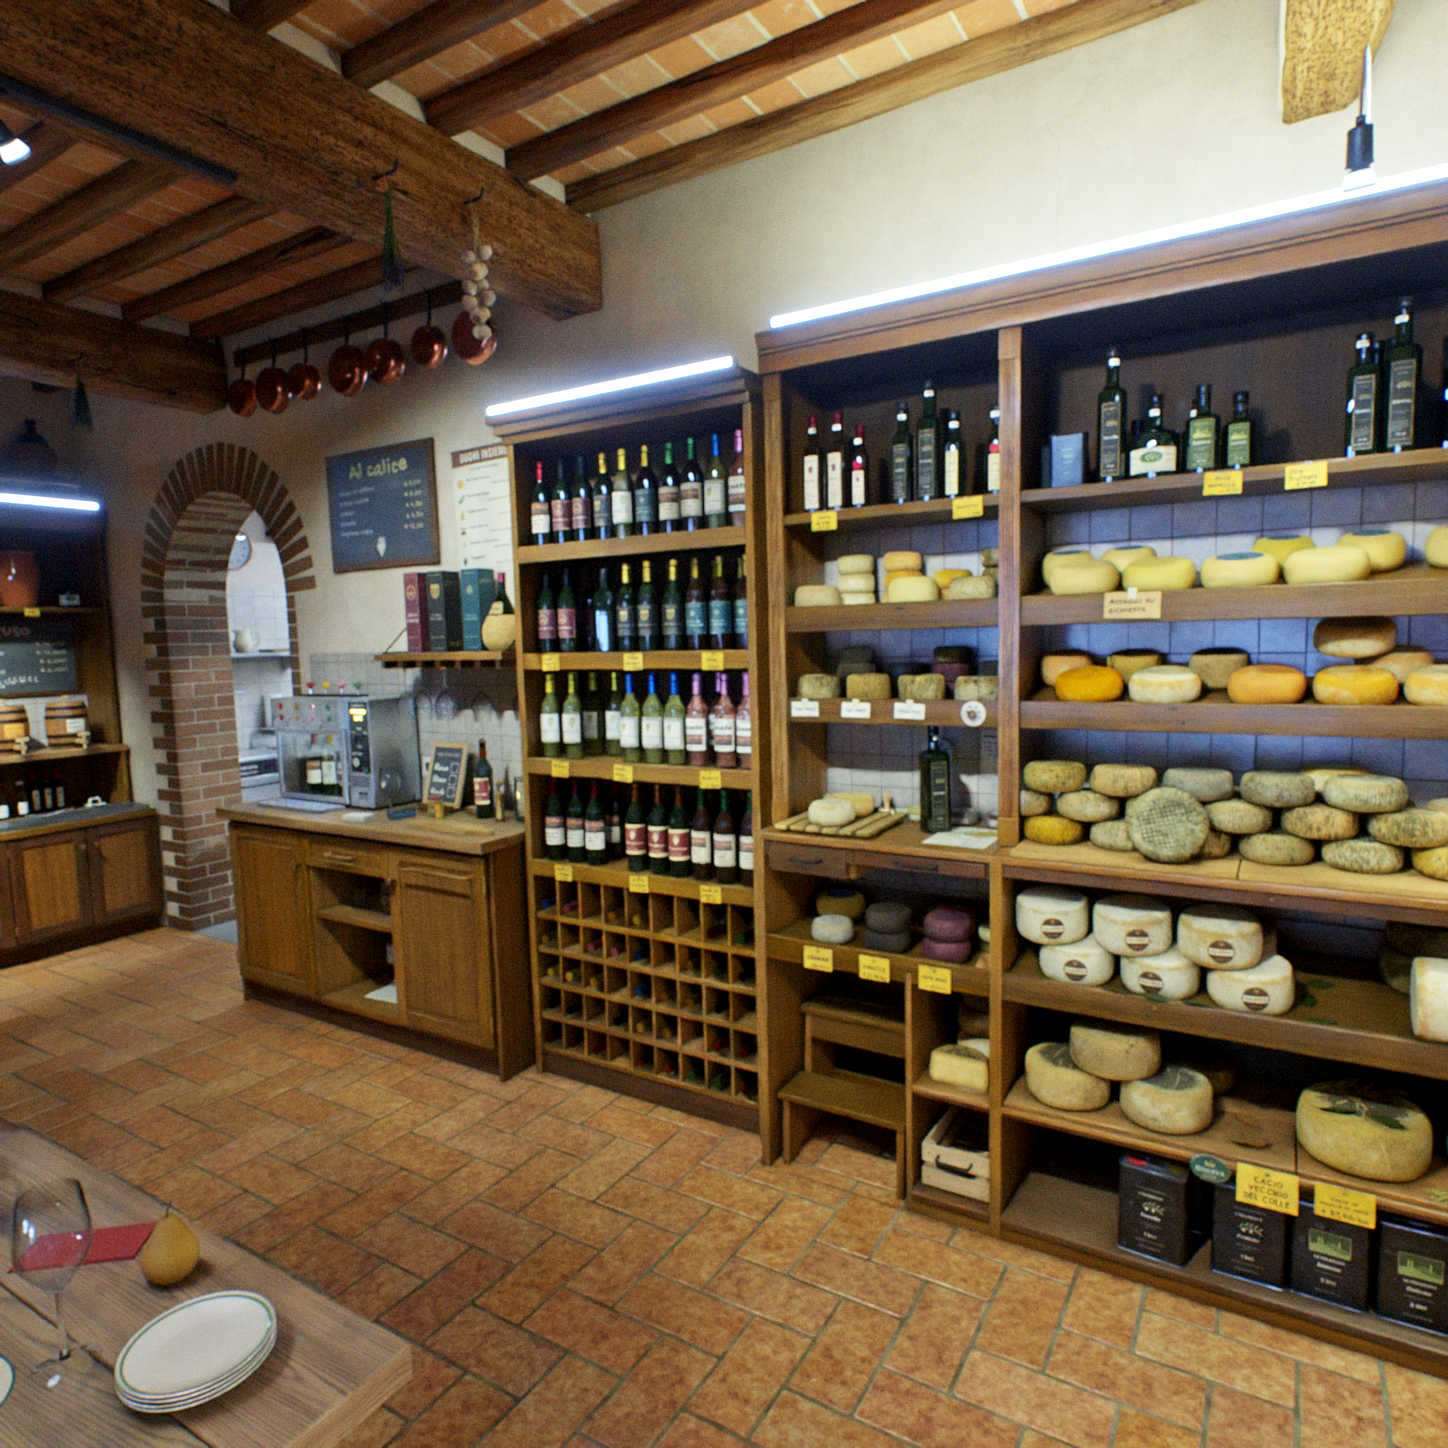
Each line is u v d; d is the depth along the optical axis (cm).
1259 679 214.4
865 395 287.0
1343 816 205.0
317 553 436.5
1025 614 237.6
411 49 234.6
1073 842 237.7
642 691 342.8
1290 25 188.1
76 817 497.5
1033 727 239.3
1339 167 221.3
